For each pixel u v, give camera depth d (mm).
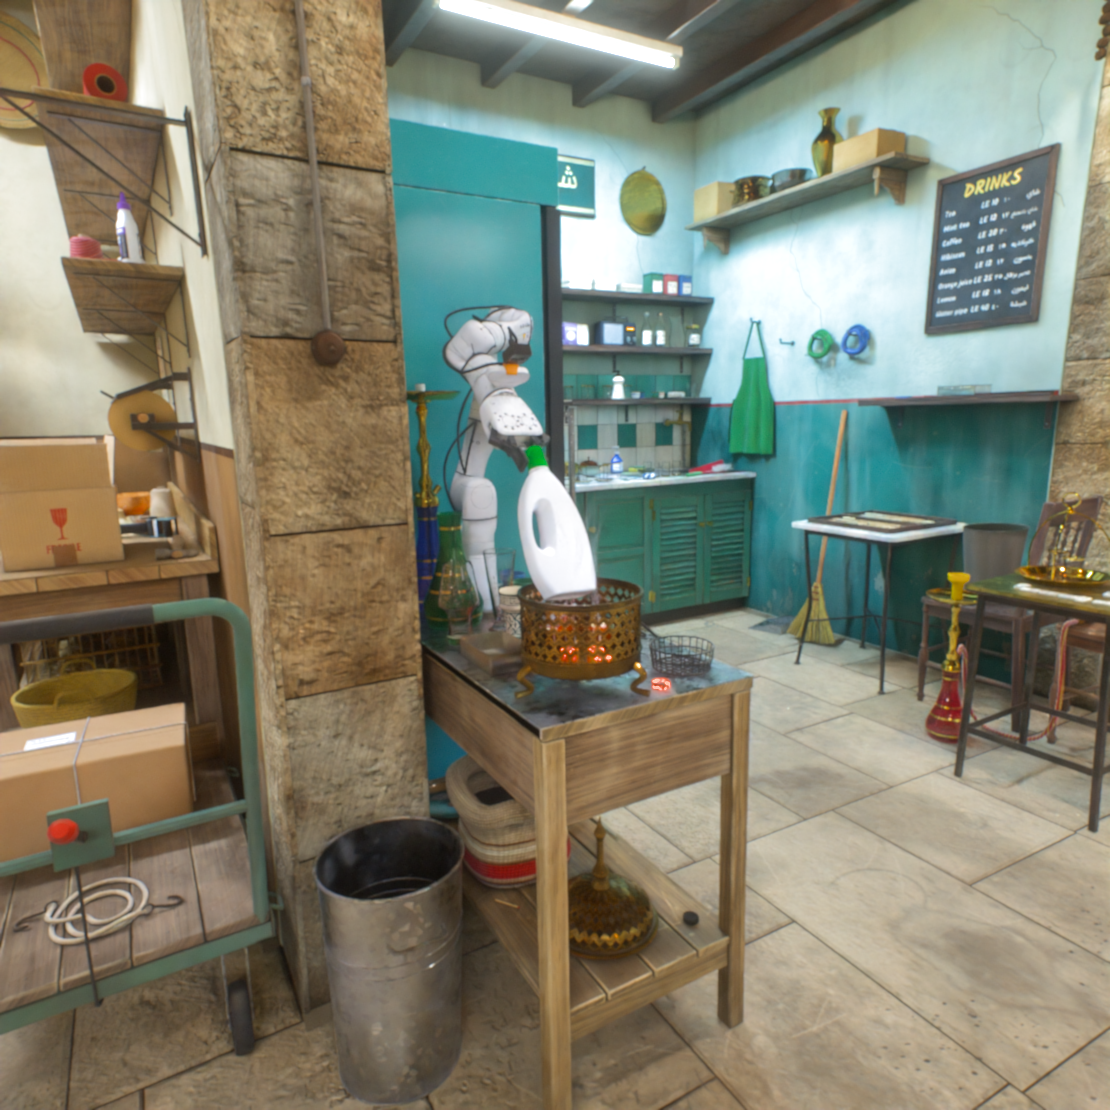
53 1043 1569
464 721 1544
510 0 3162
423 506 1890
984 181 3218
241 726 1280
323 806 1549
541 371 2185
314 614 1478
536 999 1633
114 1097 1445
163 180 2155
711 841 2204
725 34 3724
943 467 3515
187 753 1753
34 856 1200
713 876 2040
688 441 5014
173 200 1997
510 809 1611
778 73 4095
